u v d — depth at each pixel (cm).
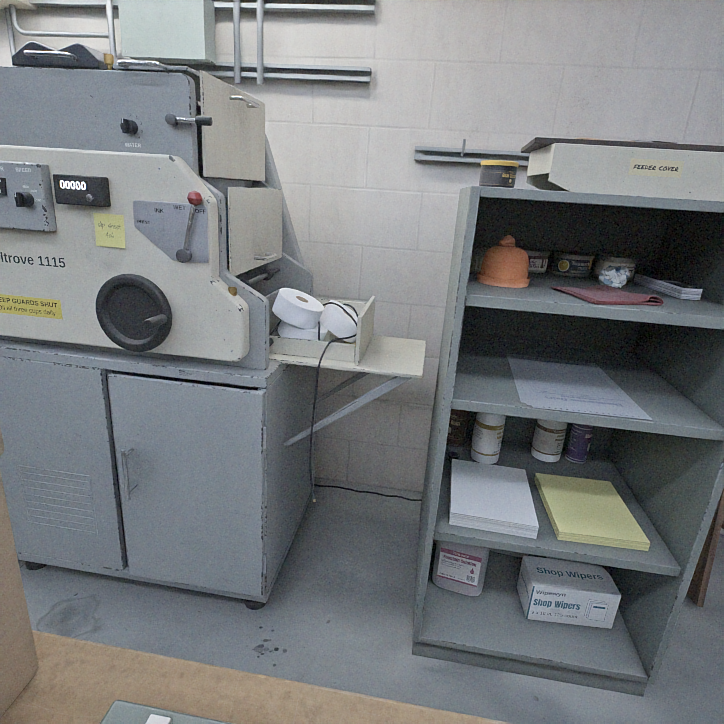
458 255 115.5
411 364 139.5
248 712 29.5
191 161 115.3
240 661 134.9
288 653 138.1
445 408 113.1
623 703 130.3
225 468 132.6
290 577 164.9
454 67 164.6
